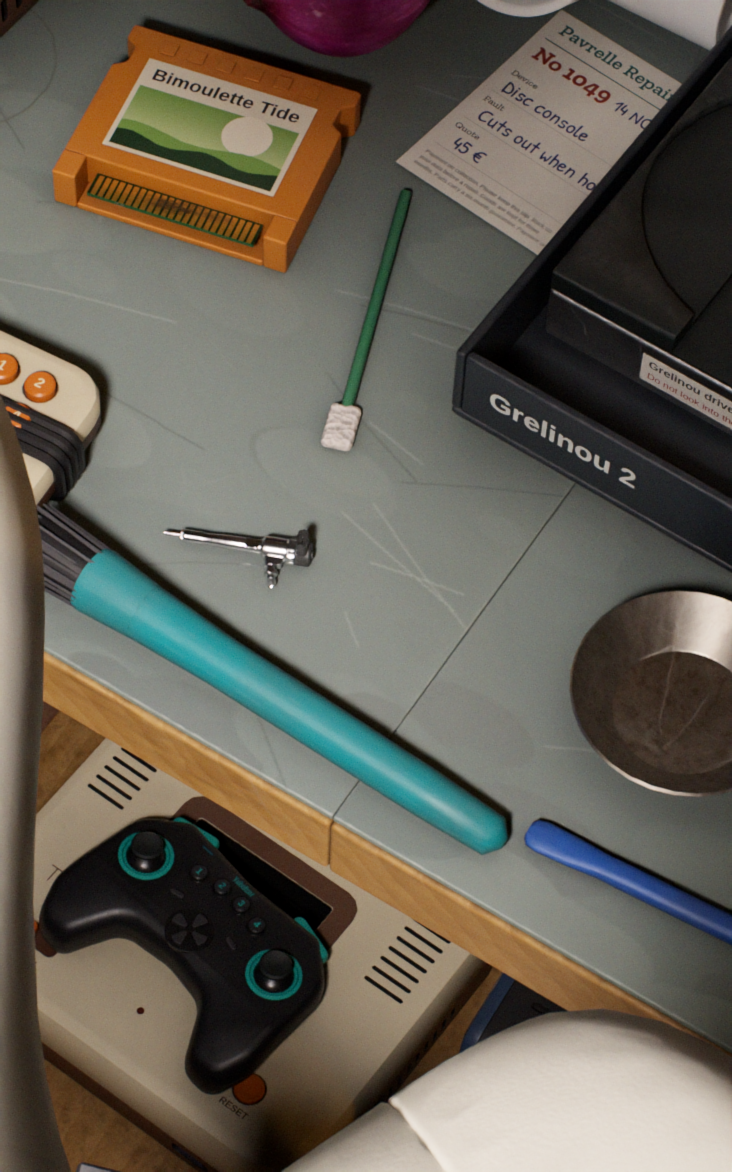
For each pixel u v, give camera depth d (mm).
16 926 386
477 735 967
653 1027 335
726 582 1001
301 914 1697
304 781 956
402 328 1054
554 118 1108
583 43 1128
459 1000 1691
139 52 1096
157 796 1703
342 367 1044
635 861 944
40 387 1003
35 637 412
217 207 1066
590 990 931
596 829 950
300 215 1058
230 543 996
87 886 1634
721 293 1018
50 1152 368
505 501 1016
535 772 960
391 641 985
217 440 1025
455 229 1078
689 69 1124
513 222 1080
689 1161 311
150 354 1044
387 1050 1626
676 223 1030
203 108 1082
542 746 965
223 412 1032
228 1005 1598
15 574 408
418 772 941
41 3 1131
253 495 1014
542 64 1122
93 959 1647
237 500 1013
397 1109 339
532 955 936
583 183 1091
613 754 951
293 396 1036
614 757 949
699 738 966
